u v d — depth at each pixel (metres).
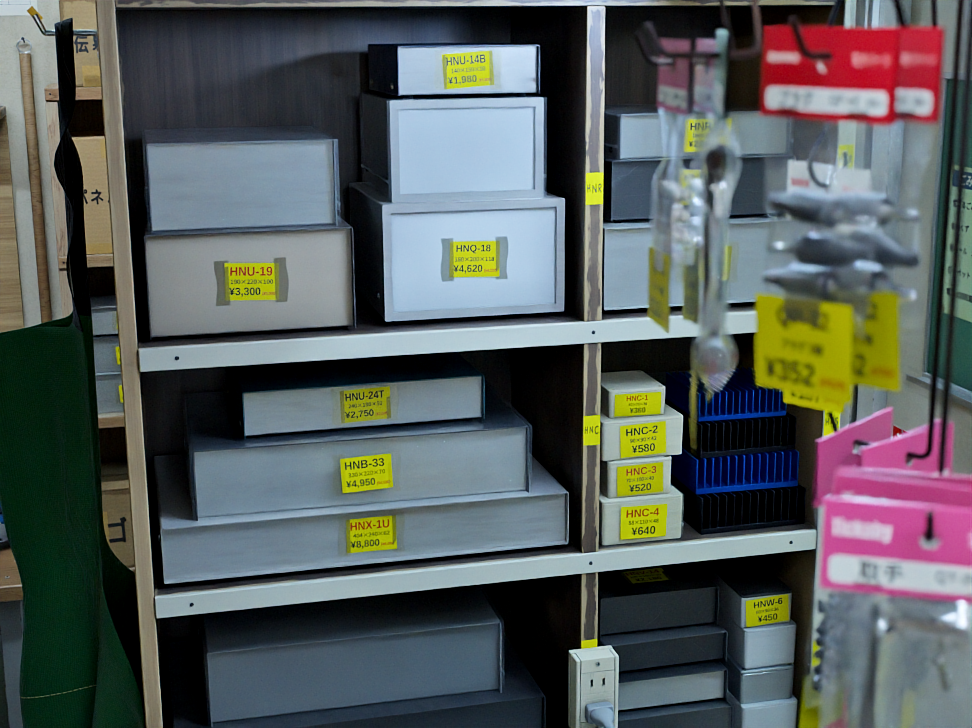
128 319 1.275
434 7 1.389
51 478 1.458
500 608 1.738
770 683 1.562
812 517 1.523
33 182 2.850
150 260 1.294
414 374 1.428
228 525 1.367
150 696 1.361
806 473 1.530
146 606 1.340
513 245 1.386
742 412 1.517
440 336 1.350
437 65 1.354
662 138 1.421
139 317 1.422
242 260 1.315
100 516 1.539
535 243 1.391
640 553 1.458
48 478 1.457
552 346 1.499
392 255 1.357
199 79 1.507
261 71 1.521
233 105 1.522
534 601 1.636
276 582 1.375
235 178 1.313
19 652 2.651
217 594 1.353
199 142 1.297
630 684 1.543
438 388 1.421
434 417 1.427
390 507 1.399
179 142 1.298
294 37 1.522
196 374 1.578
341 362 1.480
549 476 1.491
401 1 1.275
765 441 1.513
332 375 1.426
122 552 2.875
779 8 1.520
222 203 1.315
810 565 1.535
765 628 1.549
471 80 1.366
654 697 1.554
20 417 1.429
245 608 1.363
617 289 1.420
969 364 2.807
